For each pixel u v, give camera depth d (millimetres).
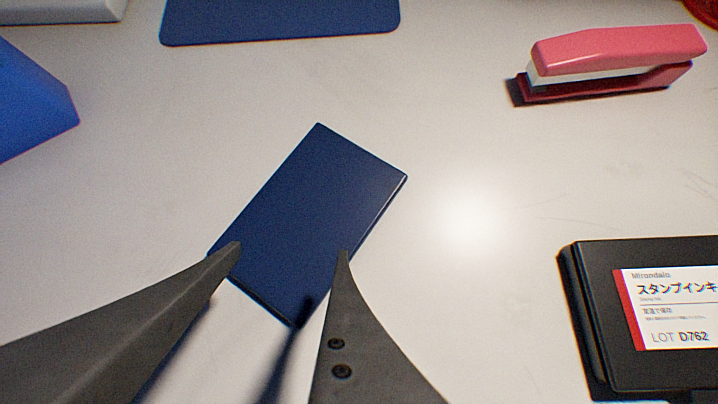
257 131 210
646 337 145
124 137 213
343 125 209
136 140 212
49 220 195
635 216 180
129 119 218
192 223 190
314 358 162
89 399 61
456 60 222
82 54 240
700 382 138
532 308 166
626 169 189
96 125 218
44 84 203
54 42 246
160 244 187
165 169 204
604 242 160
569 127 201
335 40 234
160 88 226
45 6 238
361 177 188
